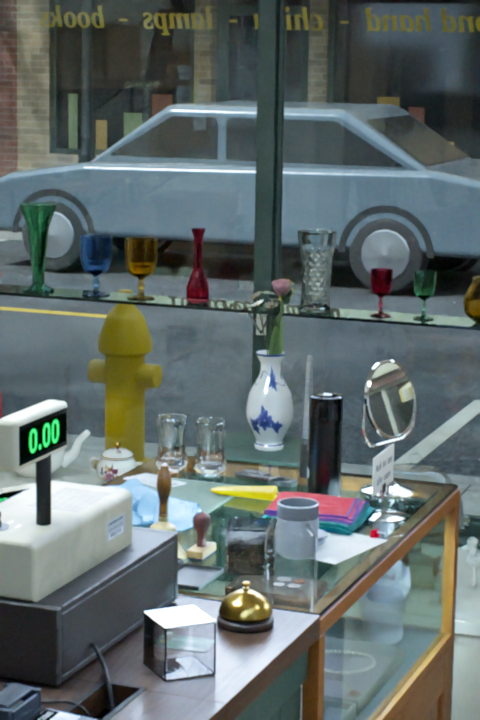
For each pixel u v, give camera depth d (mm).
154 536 2644
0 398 4601
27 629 2318
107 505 2521
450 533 3438
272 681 2448
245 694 2346
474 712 3810
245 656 2453
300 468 3475
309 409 3307
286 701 2601
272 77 4366
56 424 2387
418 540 3163
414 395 3406
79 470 4369
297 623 2597
